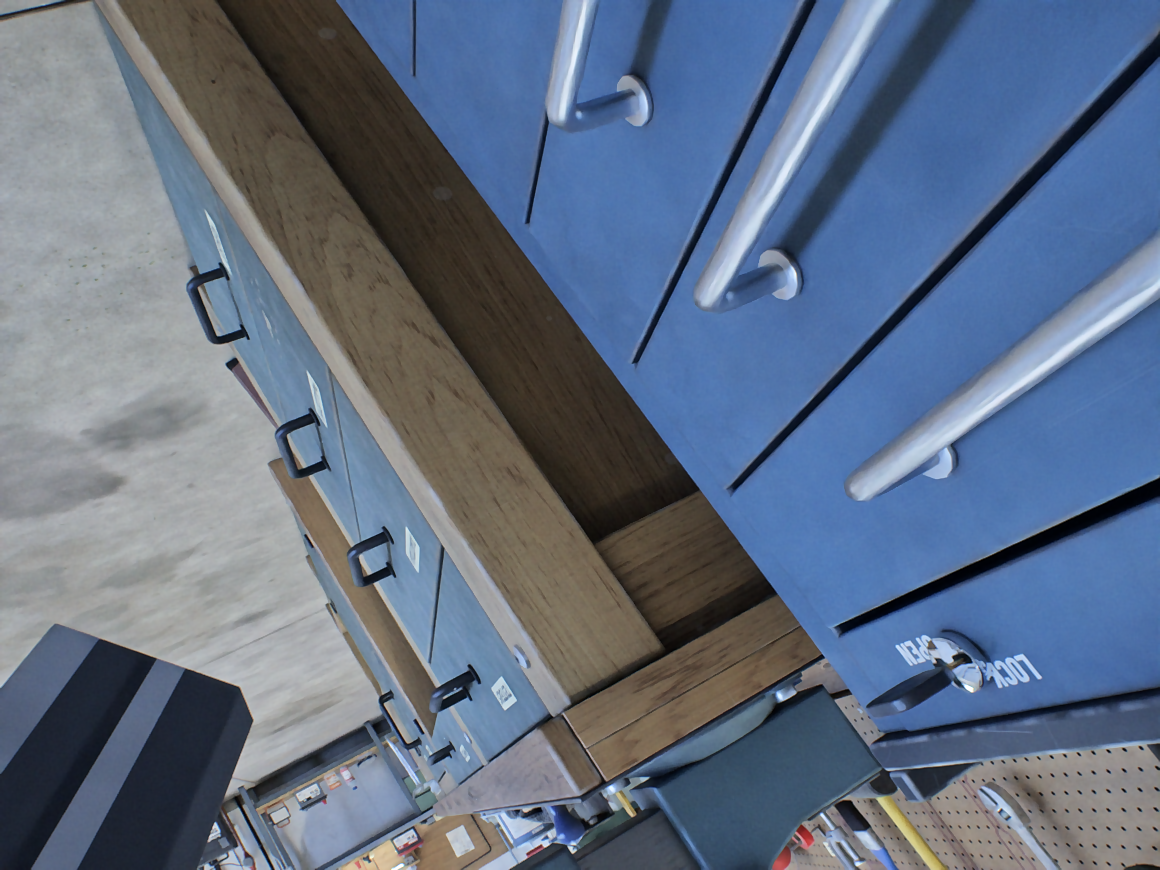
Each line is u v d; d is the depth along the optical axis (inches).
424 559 29.34
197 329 58.21
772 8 10.91
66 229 45.33
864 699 17.61
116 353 56.22
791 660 22.21
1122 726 11.54
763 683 21.88
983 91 9.11
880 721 17.49
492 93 18.15
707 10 11.87
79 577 82.74
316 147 26.92
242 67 27.71
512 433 24.04
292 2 32.17
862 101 10.45
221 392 66.53
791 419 14.84
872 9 7.80
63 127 40.05
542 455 26.44
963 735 14.72
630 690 21.34
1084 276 9.15
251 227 26.55
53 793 2.06
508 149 18.76
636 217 15.82
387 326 24.79
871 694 17.28
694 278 15.20
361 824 291.27
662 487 26.59
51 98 38.50
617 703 21.18
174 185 37.81
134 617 99.08
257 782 284.55
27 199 42.52
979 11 8.74
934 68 9.45
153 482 73.63
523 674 24.41
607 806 44.61
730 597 23.68
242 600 112.86
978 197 9.75
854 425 13.47
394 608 45.85
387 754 281.85
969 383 8.95
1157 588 10.35
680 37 12.57
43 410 57.66
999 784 49.43
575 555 22.91
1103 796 42.62
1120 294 7.08
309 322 26.02
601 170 16.05
